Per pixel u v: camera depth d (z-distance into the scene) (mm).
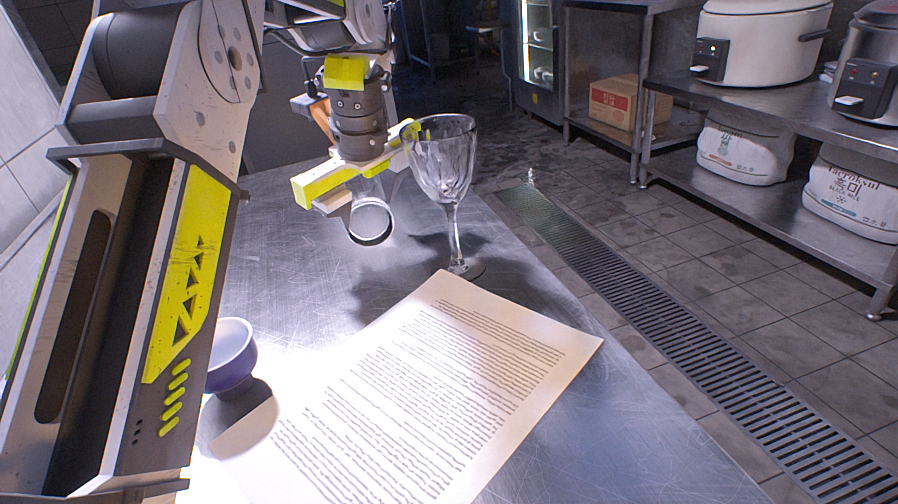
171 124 206
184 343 202
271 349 494
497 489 335
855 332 1472
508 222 2327
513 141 3229
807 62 1749
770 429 1244
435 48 4804
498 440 367
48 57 2593
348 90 476
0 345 525
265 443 395
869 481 1103
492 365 433
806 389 1328
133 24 225
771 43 1701
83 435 213
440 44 4777
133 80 229
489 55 5712
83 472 207
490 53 5803
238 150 252
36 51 856
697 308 1653
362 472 360
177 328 201
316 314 533
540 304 495
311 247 662
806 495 1097
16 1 2442
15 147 720
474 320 487
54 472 201
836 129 1435
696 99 1888
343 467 366
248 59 256
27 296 590
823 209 1717
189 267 207
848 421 1233
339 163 537
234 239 715
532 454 354
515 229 2263
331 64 464
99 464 207
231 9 243
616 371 408
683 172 2193
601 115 2729
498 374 423
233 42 243
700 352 1490
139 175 250
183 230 204
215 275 225
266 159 2356
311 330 511
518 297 509
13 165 703
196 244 211
